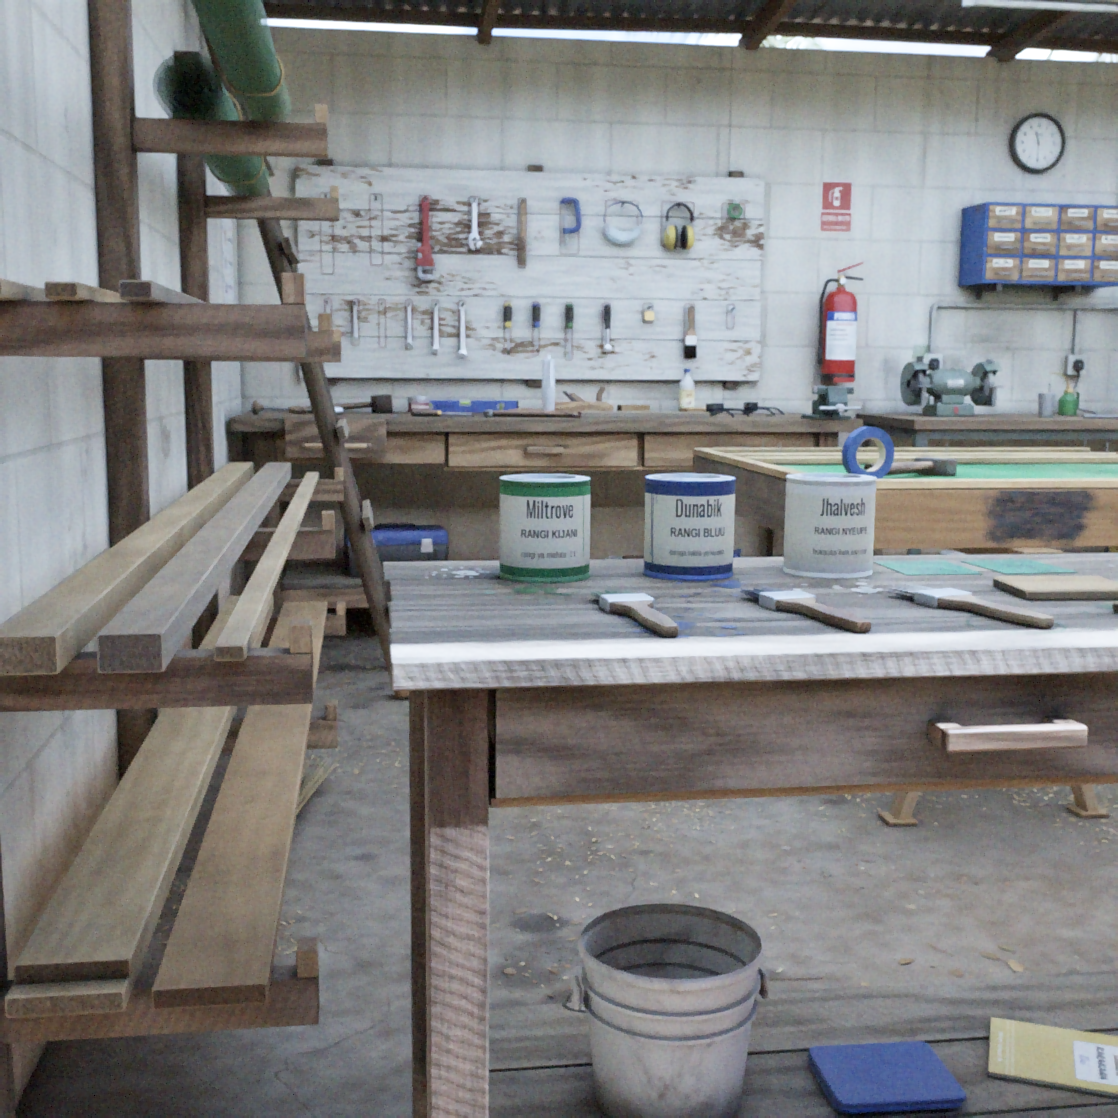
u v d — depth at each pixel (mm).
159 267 3366
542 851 2948
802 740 1261
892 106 5766
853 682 1260
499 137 5553
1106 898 2711
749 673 1213
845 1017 1786
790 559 1670
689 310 5685
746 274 5737
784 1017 1785
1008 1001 1835
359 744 3767
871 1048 1671
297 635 1560
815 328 5860
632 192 5618
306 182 5427
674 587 1565
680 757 1246
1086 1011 1808
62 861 2223
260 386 5562
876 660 1229
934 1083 1591
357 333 5542
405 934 2512
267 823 2092
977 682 1278
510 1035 1731
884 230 5840
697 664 1205
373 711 4127
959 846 3000
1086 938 2519
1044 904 2678
